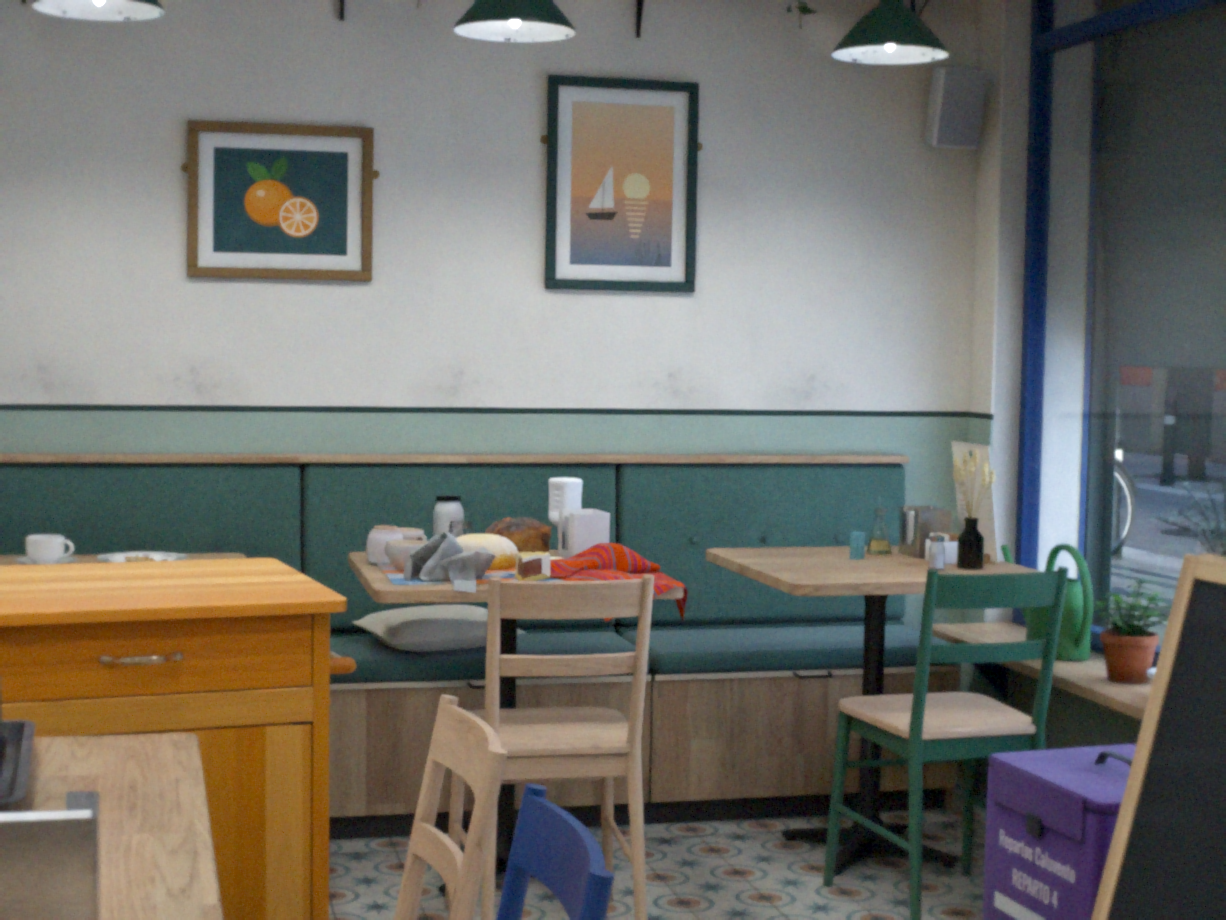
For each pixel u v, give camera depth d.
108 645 2.580
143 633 2.598
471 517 4.979
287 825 2.702
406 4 4.910
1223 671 3.018
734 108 5.158
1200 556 3.145
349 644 4.769
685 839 4.662
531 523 4.429
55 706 2.556
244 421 4.883
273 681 2.678
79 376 4.768
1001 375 5.257
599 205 5.073
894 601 5.283
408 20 4.915
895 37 4.292
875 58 4.562
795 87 5.198
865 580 4.164
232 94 4.814
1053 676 4.473
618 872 4.360
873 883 4.302
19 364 4.729
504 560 4.220
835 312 5.276
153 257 4.794
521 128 5.012
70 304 4.750
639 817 3.712
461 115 4.968
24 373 4.733
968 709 4.128
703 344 5.184
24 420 4.742
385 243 4.942
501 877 4.302
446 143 4.964
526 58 5.001
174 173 4.792
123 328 4.788
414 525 4.940
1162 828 3.066
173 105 4.779
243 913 2.684
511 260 5.031
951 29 5.304
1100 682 4.372
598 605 3.610
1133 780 3.164
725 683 4.785
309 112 4.867
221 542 4.805
